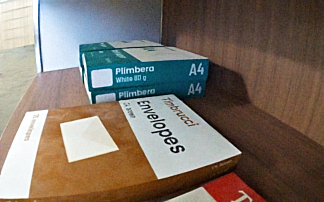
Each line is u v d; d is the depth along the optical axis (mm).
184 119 343
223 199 196
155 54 512
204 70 499
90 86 398
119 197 200
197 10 664
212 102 508
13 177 178
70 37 805
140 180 207
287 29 359
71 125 307
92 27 833
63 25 769
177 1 777
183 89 502
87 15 801
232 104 499
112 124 319
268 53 427
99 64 399
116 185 197
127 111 365
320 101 310
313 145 311
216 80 638
